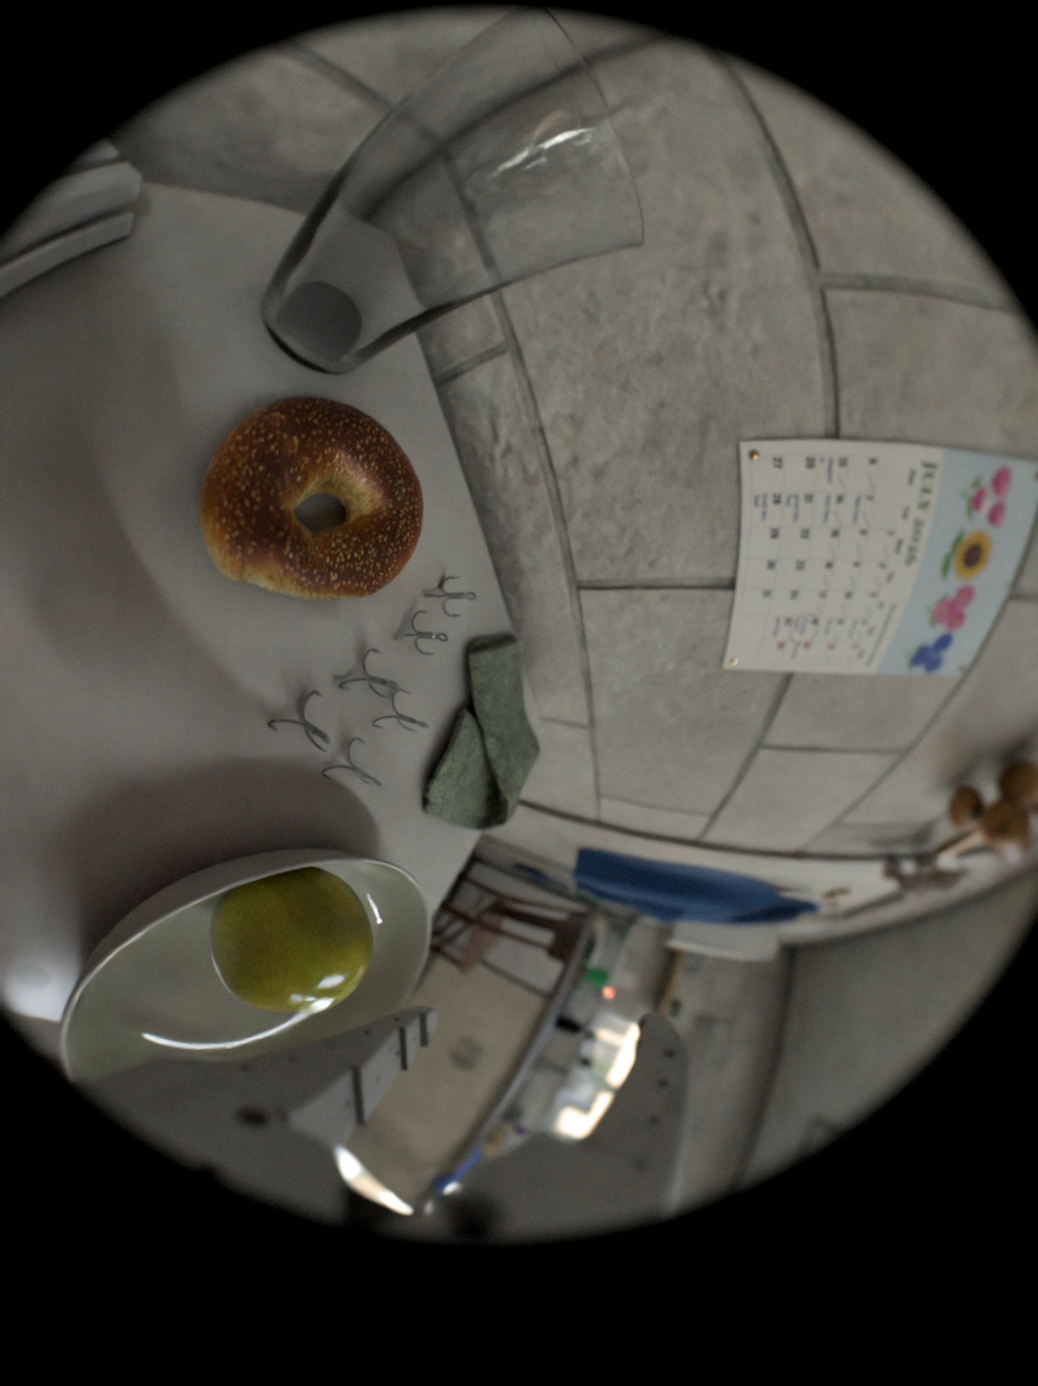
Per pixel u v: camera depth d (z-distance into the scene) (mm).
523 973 1005
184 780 73
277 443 82
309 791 119
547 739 463
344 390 124
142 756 62
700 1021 666
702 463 169
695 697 283
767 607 194
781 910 426
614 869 724
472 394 216
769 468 143
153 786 63
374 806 152
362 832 143
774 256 59
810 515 141
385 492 123
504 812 216
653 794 421
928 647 108
